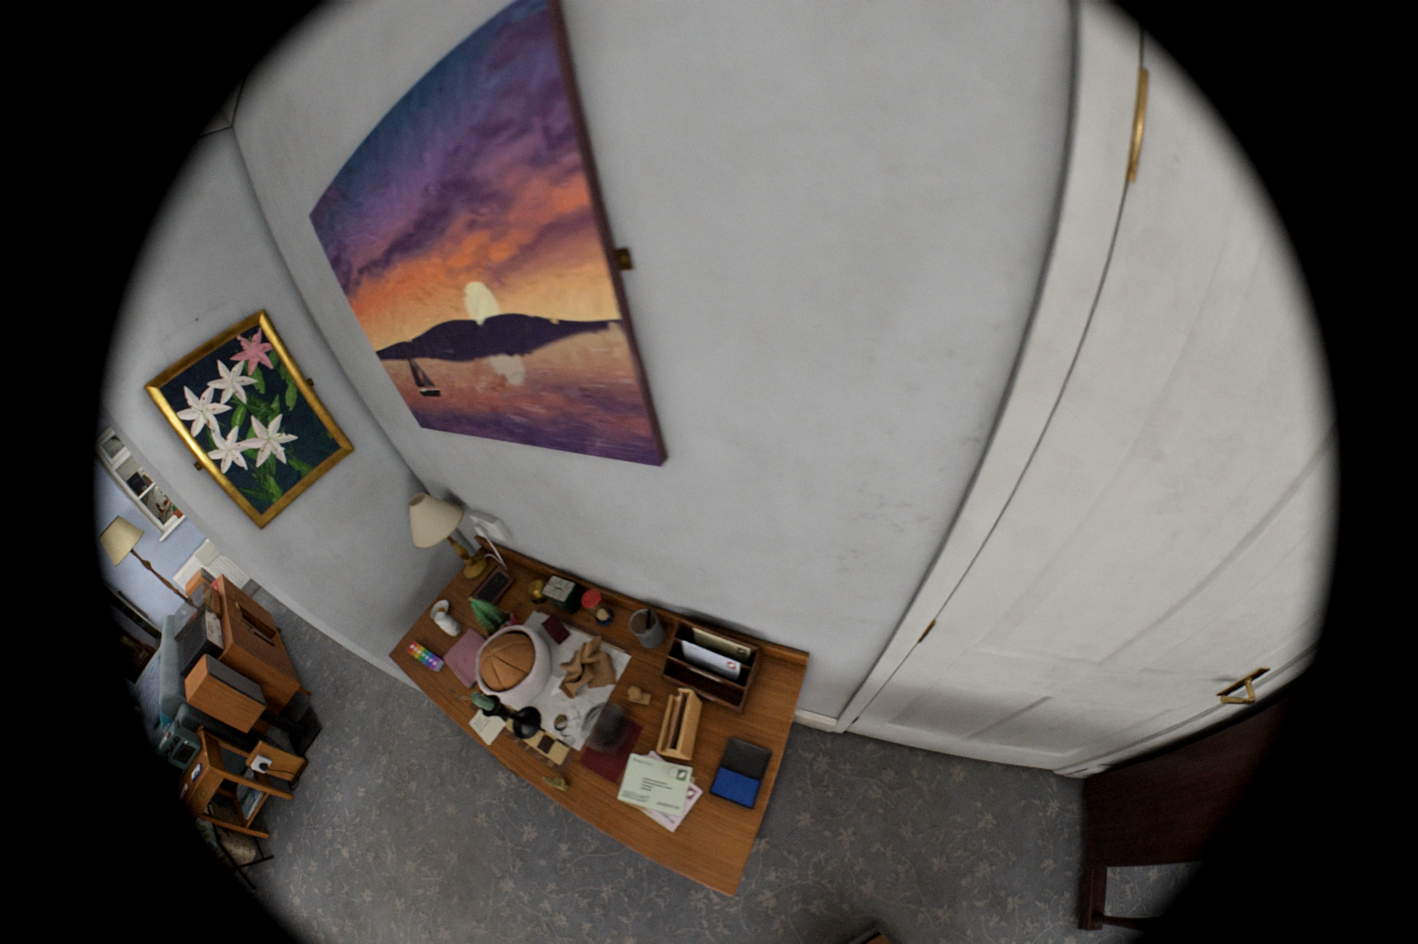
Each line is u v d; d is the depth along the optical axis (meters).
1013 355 0.284
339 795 1.102
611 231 0.353
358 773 1.210
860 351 0.349
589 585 1.121
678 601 0.953
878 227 0.265
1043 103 0.147
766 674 0.901
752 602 0.797
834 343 0.354
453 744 1.382
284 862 0.742
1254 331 0.143
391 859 0.925
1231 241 0.124
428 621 1.125
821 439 0.441
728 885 0.541
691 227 0.324
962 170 0.207
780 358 0.390
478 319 0.486
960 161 0.203
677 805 0.671
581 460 0.675
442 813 1.126
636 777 0.724
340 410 0.935
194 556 1.661
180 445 0.475
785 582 0.690
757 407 0.446
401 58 0.237
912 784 1.110
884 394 0.369
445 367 0.608
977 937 0.630
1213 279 0.152
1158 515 0.299
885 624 0.663
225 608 1.260
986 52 0.140
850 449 0.434
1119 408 0.260
